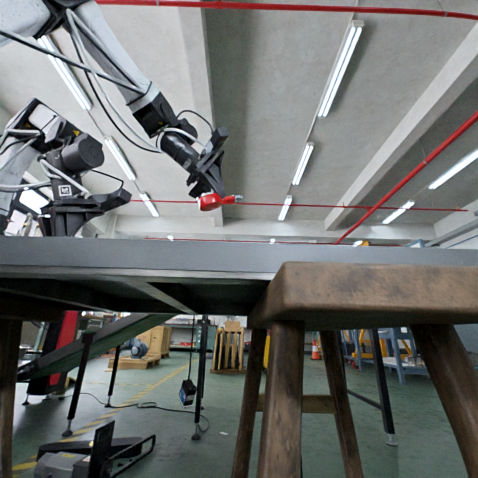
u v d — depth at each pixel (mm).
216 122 4017
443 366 268
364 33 2790
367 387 2948
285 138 4302
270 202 6371
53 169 500
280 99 3594
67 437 1328
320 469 1081
